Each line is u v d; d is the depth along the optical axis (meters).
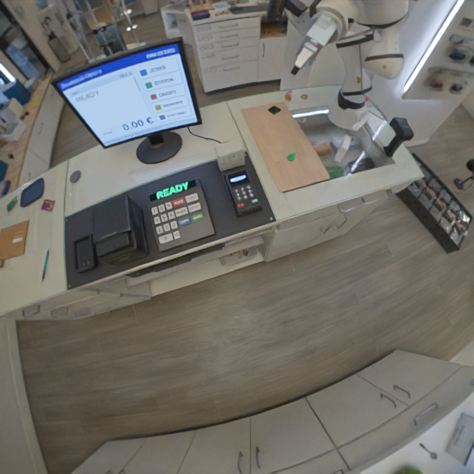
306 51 0.305
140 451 0.922
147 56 0.435
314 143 0.820
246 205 0.695
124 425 1.188
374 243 1.675
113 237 0.579
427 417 0.577
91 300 0.918
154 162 0.781
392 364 1.153
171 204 0.686
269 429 0.971
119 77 0.464
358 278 1.586
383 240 1.684
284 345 1.435
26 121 1.596
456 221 1.610
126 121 0.620
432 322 1.461
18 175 1.359
